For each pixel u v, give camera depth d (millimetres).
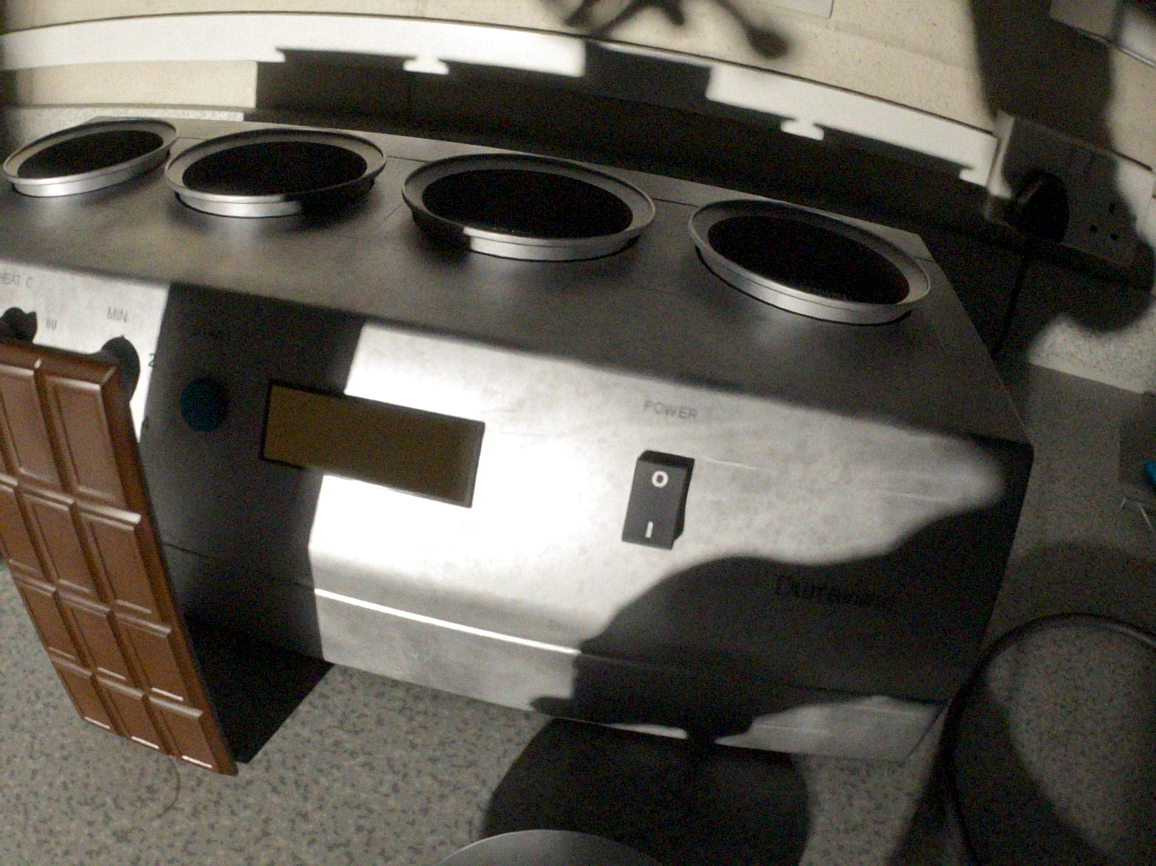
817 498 260
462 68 589
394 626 284
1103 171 536
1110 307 620
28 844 198
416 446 262
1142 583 420
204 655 299
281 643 301
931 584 261
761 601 264
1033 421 568
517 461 263
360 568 271
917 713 279
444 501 264
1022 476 256
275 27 580
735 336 286
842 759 306
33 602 213
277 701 290
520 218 400
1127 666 360
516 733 300
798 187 633
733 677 278
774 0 551
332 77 626
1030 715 330
